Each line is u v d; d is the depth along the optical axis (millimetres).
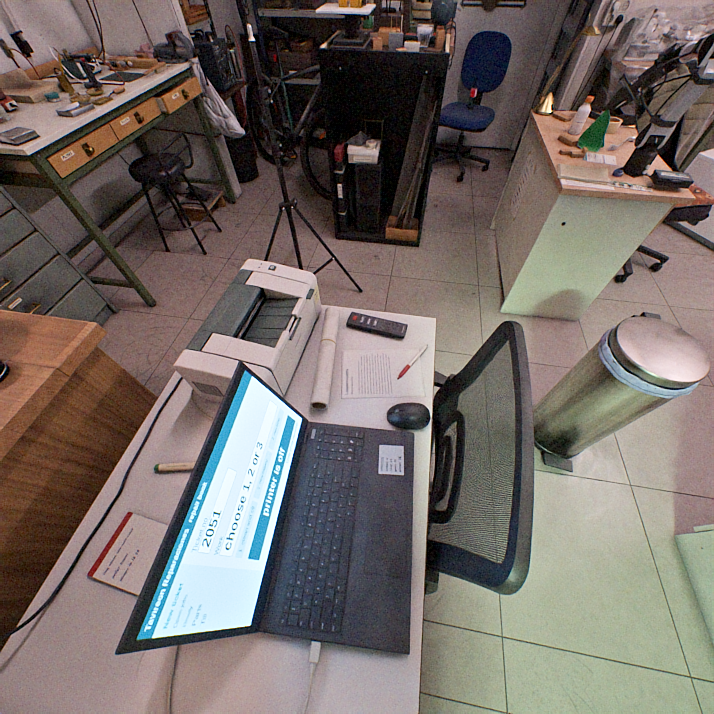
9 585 592
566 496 1305
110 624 505
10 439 546
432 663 1012
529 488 426
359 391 755
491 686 981
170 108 1805
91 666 477
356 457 642
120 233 2355
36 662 480
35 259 1462
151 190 2587
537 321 1877
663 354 906
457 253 2264
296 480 616
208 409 728
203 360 619
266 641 493
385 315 902
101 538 576
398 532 564
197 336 653
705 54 1022
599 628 1061
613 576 1145
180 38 1831
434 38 1667
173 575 365
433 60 1473
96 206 2159
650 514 1265
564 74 2376
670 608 1092
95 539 575
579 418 1147
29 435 592
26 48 1650
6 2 1579
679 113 1159
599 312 1919
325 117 1733
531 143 1796
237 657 482
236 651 486
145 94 1697
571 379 1148
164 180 1869
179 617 366
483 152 3256
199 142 2386
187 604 377
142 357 1727
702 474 1356
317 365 756
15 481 579
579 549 1195
